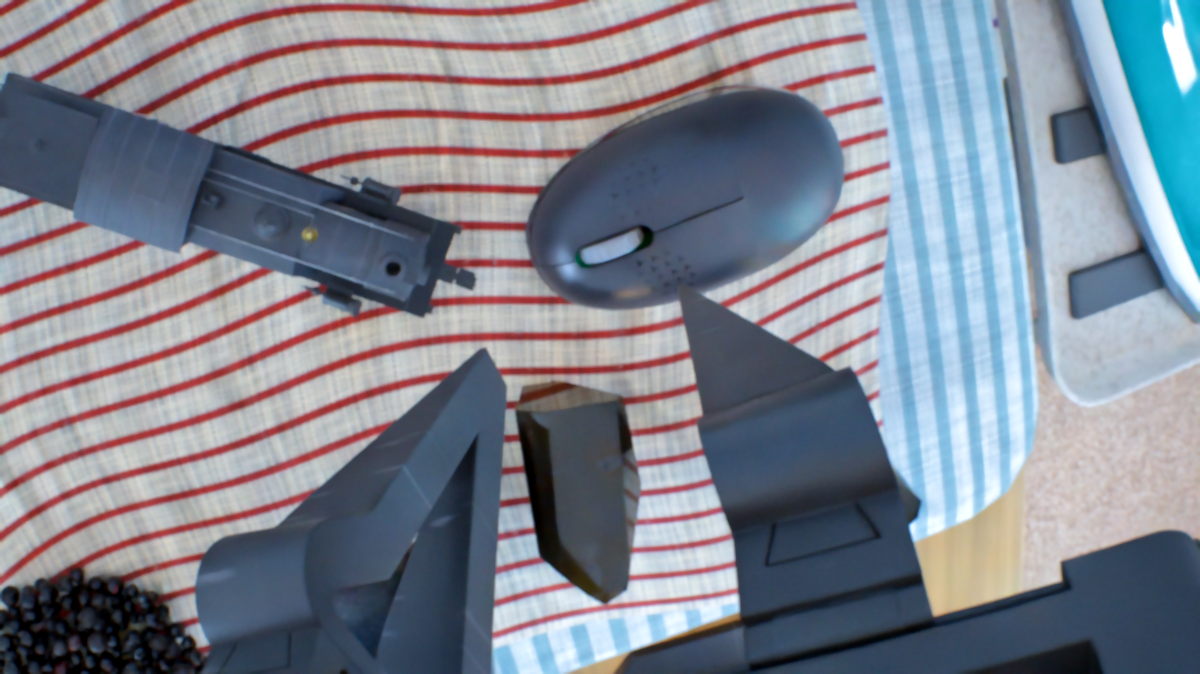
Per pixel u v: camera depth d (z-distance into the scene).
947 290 0.344
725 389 0.128
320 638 0.115
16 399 0.266
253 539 0.123
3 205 0.253
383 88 0.276
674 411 0.326
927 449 0.359
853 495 0.101
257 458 0.293
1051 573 1.567
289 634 0.117
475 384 0.174
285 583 0.116
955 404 0.358
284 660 0.113
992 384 0.360
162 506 0.288
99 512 0.283
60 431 0.271
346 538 0.126
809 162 0.278
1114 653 0.075
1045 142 0.369
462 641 0.149
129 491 0.284
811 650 0.089
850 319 0.335
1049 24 0.357
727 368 0.134
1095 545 1.582
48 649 0.288
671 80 0.298
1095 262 0.391
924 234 0.336
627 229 0.276
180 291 0.274
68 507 0.279
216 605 0.119
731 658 0.548
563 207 0.275
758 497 0.102
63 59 0.248
